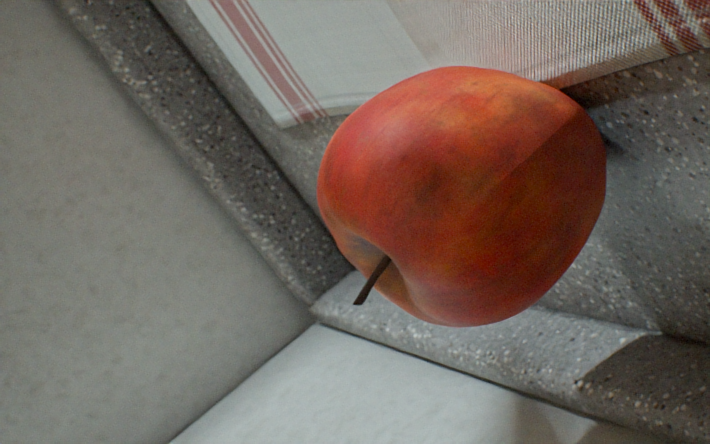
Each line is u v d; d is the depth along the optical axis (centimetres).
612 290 31.9
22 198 44.7
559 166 23.1
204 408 49.3
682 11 20.5
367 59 32.8
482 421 35.2
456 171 22.2
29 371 45.3
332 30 33.3
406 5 28.6
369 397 41.3
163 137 47.5
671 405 27.9
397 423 38.2
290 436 42.1
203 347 49.1
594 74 24.2
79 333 46.3
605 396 30.1
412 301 25.0
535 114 23.2
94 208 46.2
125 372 47.4
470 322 24.6
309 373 46.6
